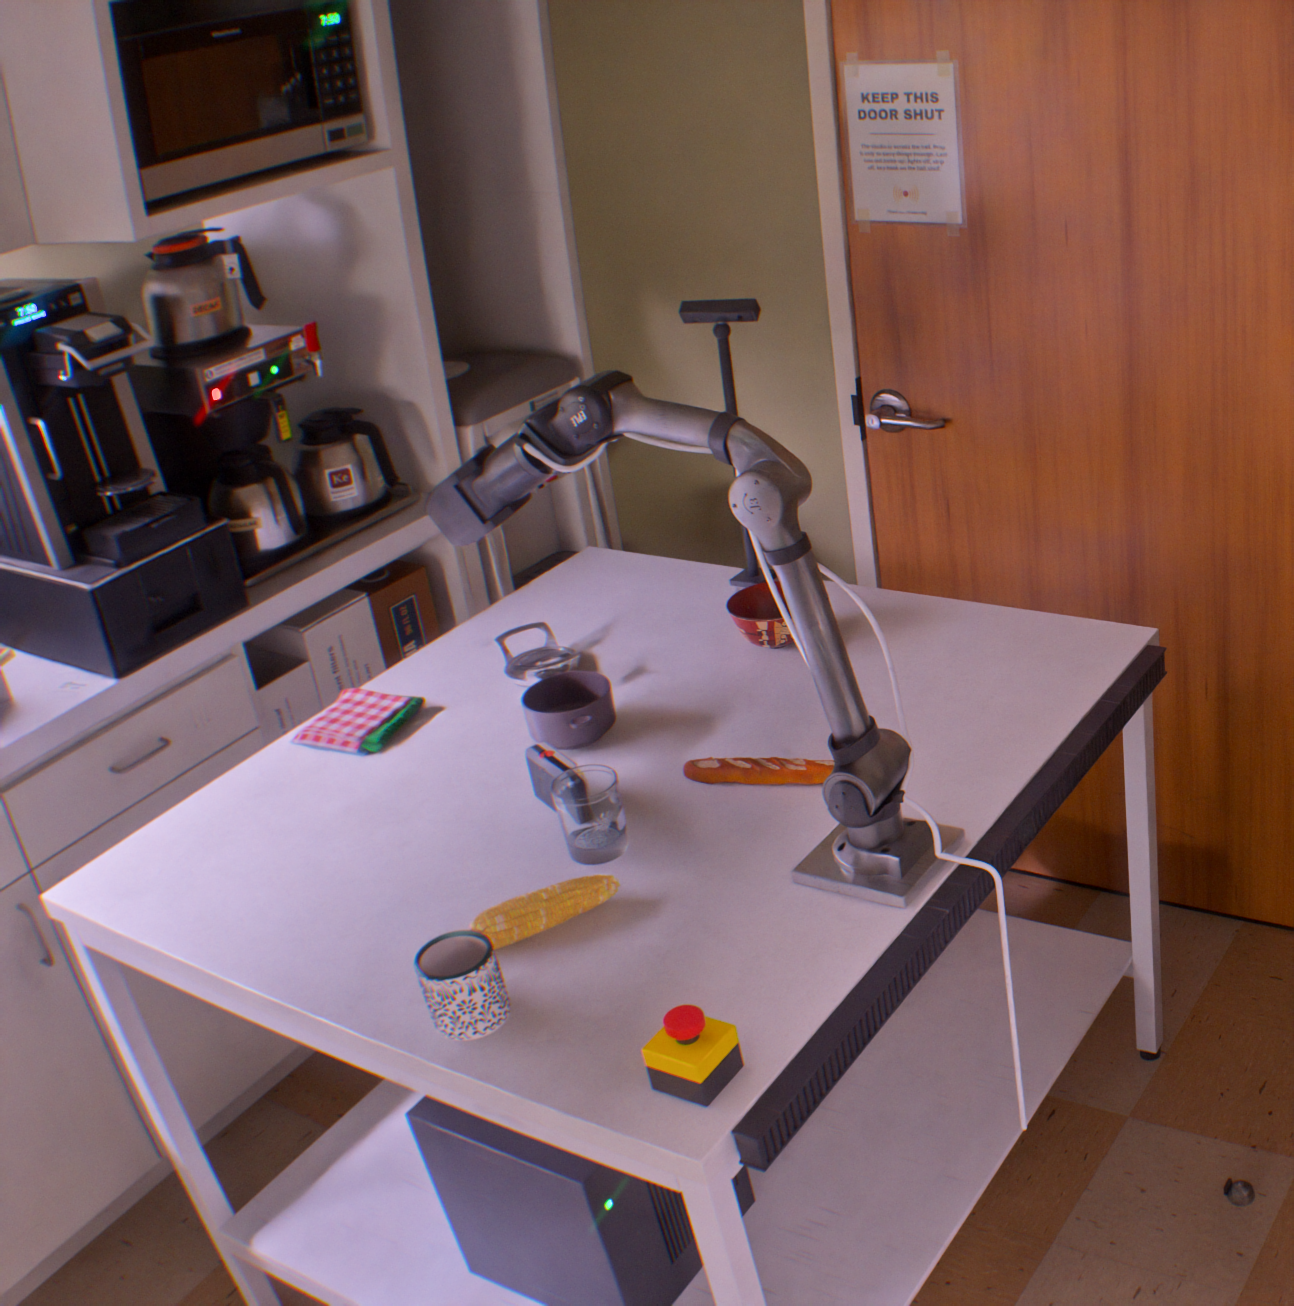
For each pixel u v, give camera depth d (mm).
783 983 1611
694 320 2356
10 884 1946
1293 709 2818
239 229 2691
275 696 2444
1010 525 2870
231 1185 2337
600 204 2902
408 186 2523
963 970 2575
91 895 1718
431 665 2295
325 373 2755
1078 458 2760
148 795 2179
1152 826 2500
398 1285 1907
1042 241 2607
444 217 3023
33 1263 1988
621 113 2797
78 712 2019
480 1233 1873
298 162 2436
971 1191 2117
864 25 2550
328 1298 1906
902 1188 2121
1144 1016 2658
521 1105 1442
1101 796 3060
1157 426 2678
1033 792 1960
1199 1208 2378
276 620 2368
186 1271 2154
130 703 2147
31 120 2015
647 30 2701
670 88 2736
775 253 2806
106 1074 2123
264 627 2377
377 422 2752
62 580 2036
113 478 2126
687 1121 1417
